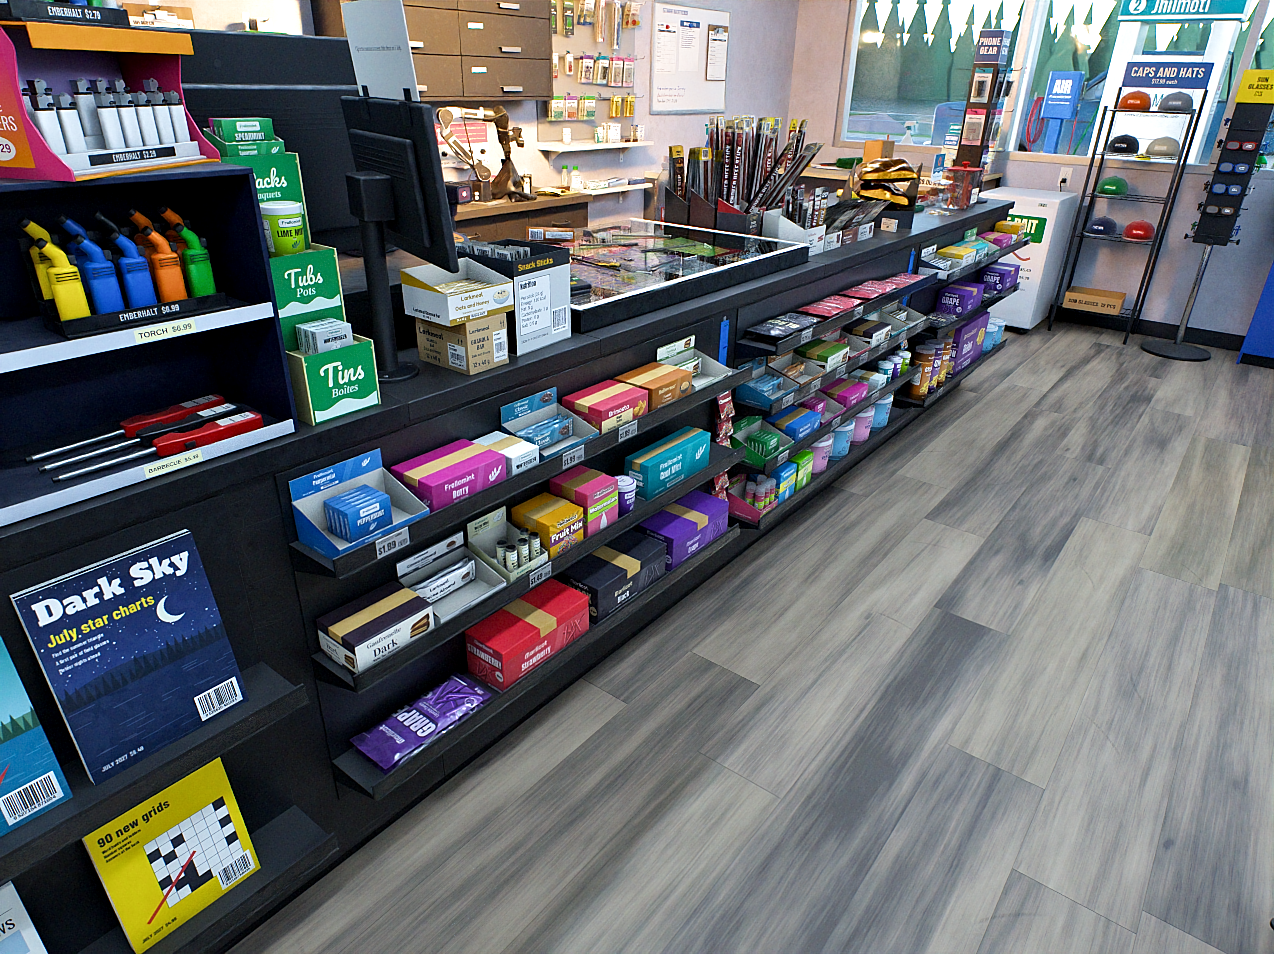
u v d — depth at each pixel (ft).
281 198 4.118
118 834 3.760
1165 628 7.993
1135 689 7.170
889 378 9.647
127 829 3.789
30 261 3.314
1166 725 6.773
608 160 15.913
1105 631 7.925
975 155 12.334
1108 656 7.577
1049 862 5.549
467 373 4.876
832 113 20.020
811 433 8.142
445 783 6.037
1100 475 11.117
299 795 4.728
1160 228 15.803
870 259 9.105
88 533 3.345
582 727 6.589
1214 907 5.273
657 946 4.945
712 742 6.475
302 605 4.339
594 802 5.913
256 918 4.741
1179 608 8.308
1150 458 11.671
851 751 6.424
